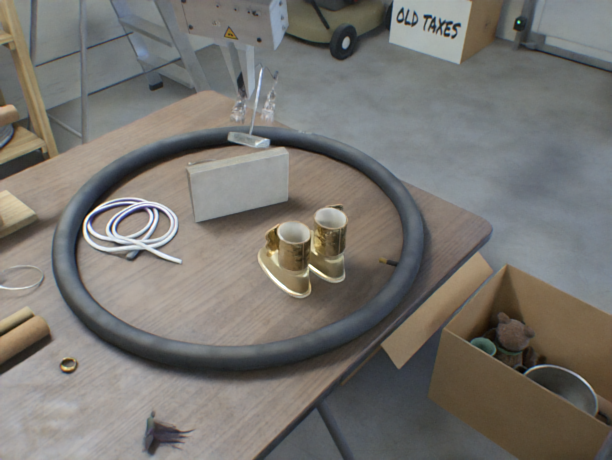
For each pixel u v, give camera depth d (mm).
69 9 2757
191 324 909
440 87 3067
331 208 949
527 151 2626
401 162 2567
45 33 2723
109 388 825
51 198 1141
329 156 1252
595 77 3137
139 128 1331
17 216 1075
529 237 2203
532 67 3226
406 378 1739
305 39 3358
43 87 2825
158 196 1147
